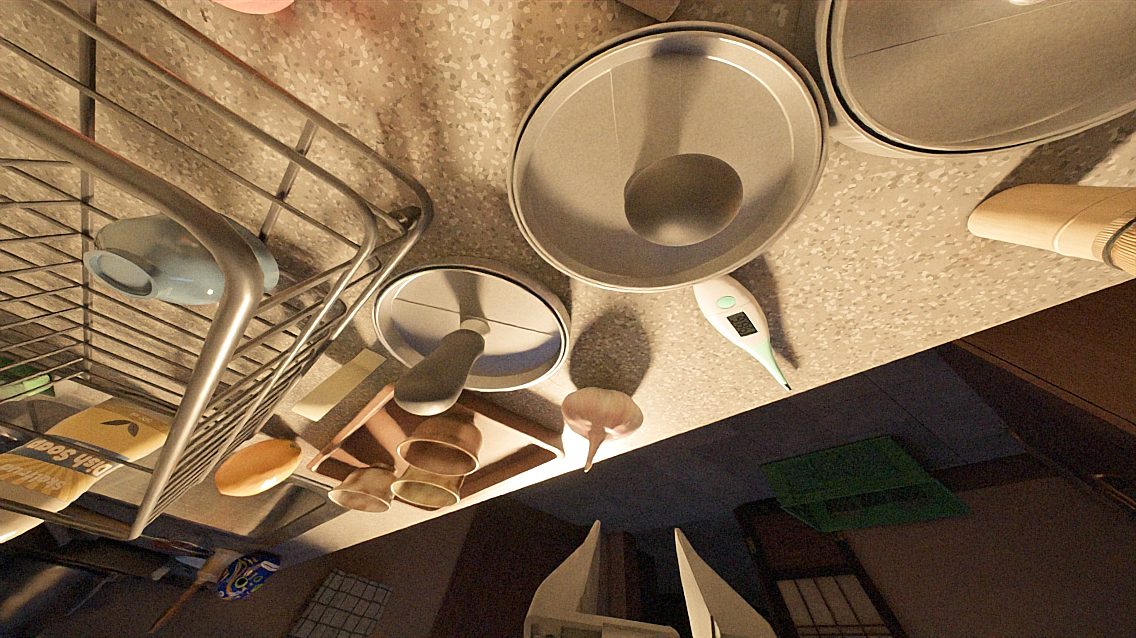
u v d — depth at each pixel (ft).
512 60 0.428
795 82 0.359
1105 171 0.428
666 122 0.428
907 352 0.642
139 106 0.520
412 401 0.468
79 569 2.681
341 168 0.544
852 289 0.573
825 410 4.629
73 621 3.424
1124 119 0.394
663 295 0.626
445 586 5.573
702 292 0.570
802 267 0.558
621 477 6.523
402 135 0.501
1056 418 2.487
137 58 0.276
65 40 0.474
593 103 0.426
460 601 5.703
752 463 5.673
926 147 0.380
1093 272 0.508
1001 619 3.857
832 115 0.388
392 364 0.854
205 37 0.393
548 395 0.859
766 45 0.347
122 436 1.025
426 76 0.450
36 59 0.431
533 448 1.002
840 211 0.496
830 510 5.469
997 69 0.362
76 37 0.470
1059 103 0.374
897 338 0.624
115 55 0.479
